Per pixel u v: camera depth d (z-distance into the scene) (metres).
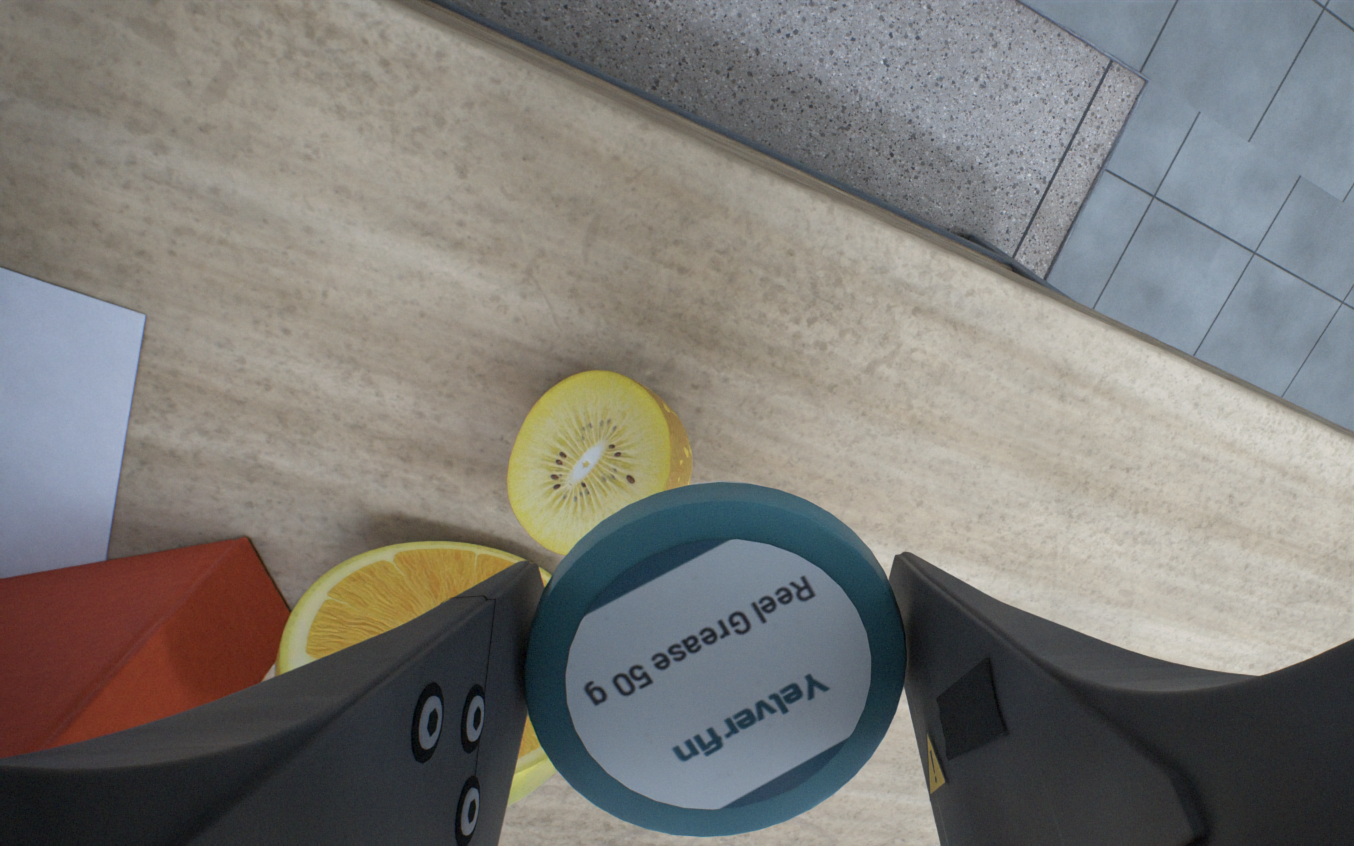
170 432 0.221
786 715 0.127
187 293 0.207
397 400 0.231
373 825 0.074
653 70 0.943
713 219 0.230
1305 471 0.327
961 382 0.272
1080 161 1.113
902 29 0.986
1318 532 0.344
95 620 0.204
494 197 0.214
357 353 0.223
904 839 0.370
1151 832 0.064
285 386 0.223
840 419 0.268
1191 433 0.304
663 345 0.243
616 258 0.229
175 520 0.232
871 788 0.350
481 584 0.112
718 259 0.235
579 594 0.115
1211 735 0.058
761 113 0.992
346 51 0.192
